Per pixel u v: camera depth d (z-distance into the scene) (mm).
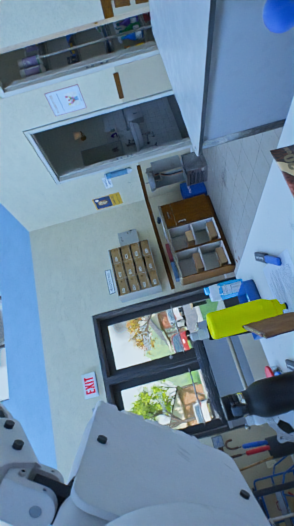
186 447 170
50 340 4835
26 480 114
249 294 1140
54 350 4773
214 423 4368
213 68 599
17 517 111
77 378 4588
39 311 5025
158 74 3560
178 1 618
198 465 156
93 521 102
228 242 4719
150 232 5316
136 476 126
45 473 123
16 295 5169
